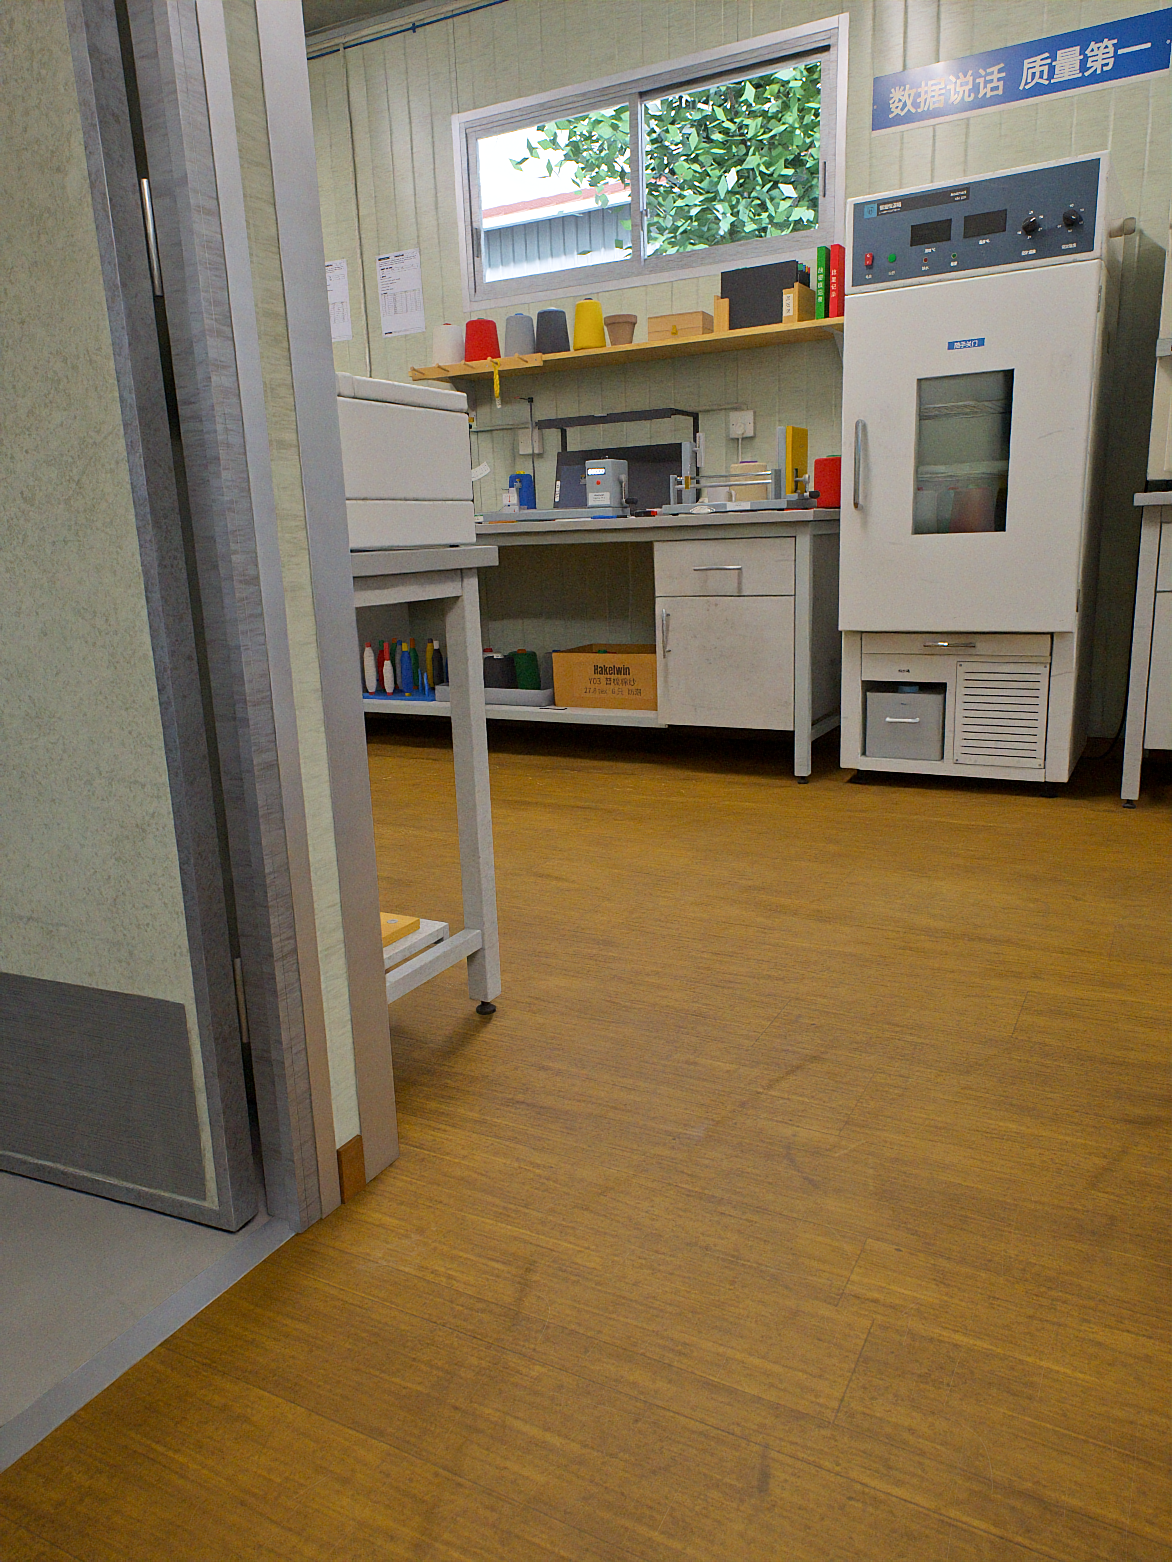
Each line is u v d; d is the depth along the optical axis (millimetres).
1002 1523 883
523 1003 1864
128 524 1109
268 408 1132
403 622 4575
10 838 1282
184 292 1073
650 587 4143
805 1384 1025
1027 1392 1010
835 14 3455
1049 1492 909
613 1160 1392
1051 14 3198
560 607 4341
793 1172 1353
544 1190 1335
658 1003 1844
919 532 3200
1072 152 3240
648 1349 1074
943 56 3342
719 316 3587
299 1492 934
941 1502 902
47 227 1069
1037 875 2427
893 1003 1813
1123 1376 1026
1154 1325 1087
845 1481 924
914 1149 1394
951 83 3344
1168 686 2837
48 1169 1381
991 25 3270
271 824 1176
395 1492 929
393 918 1746
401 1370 1061
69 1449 990
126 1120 1300
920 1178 1333
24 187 1070
